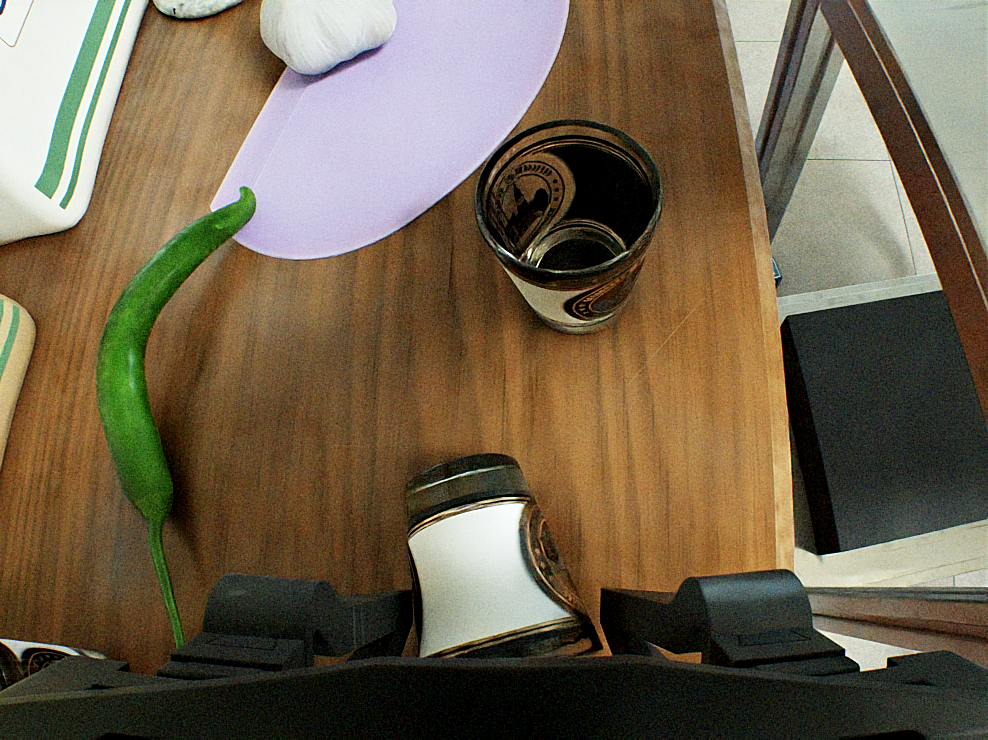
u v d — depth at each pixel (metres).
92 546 0.231
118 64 0.308
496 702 0.065
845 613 0.546
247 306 0.250
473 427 0.217
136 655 0.213
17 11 0.241
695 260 0.220
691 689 0.064
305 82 0.281
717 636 0.101
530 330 0.224
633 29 0.258
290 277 0.250
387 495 0.215
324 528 0.216
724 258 0.218
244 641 0.101
